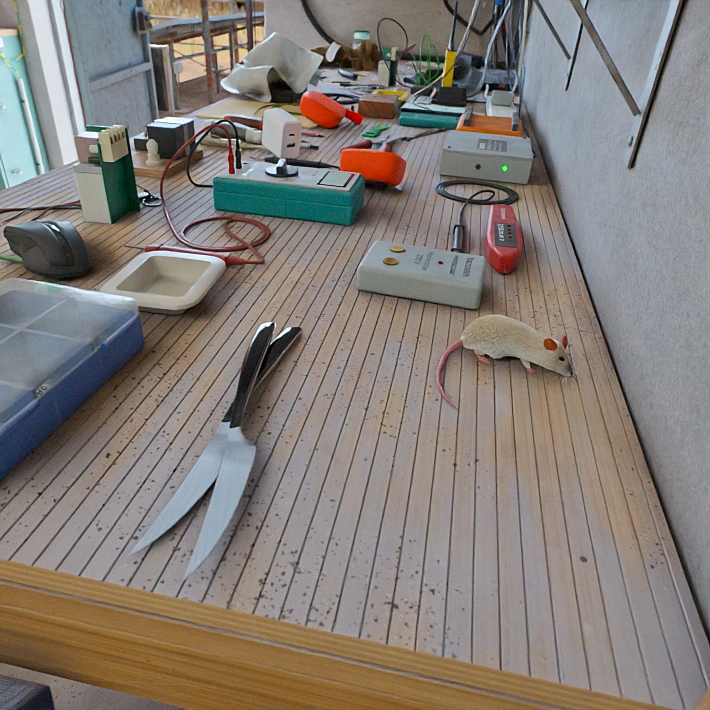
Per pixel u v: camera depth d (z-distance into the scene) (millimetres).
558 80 999
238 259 569
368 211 736
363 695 279
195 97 6320
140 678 317
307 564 286
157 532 293
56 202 704
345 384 416
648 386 388
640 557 300
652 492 340
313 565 286
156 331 464
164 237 629
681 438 328
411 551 296
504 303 538
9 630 317
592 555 300
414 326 492
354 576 282
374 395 407
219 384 408
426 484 336
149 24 3482
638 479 349
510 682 250
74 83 2791
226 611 265
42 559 281
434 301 523
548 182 894
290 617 262
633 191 486
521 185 872
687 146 384
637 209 468
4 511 304
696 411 314
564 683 243
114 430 362
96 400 386
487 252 617
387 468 346
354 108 1340
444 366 443
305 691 289
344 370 432
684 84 408
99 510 308
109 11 3100
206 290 486
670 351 361
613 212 540
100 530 297
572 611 272
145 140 872
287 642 269
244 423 374
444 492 332
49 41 2605
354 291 543
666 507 334
